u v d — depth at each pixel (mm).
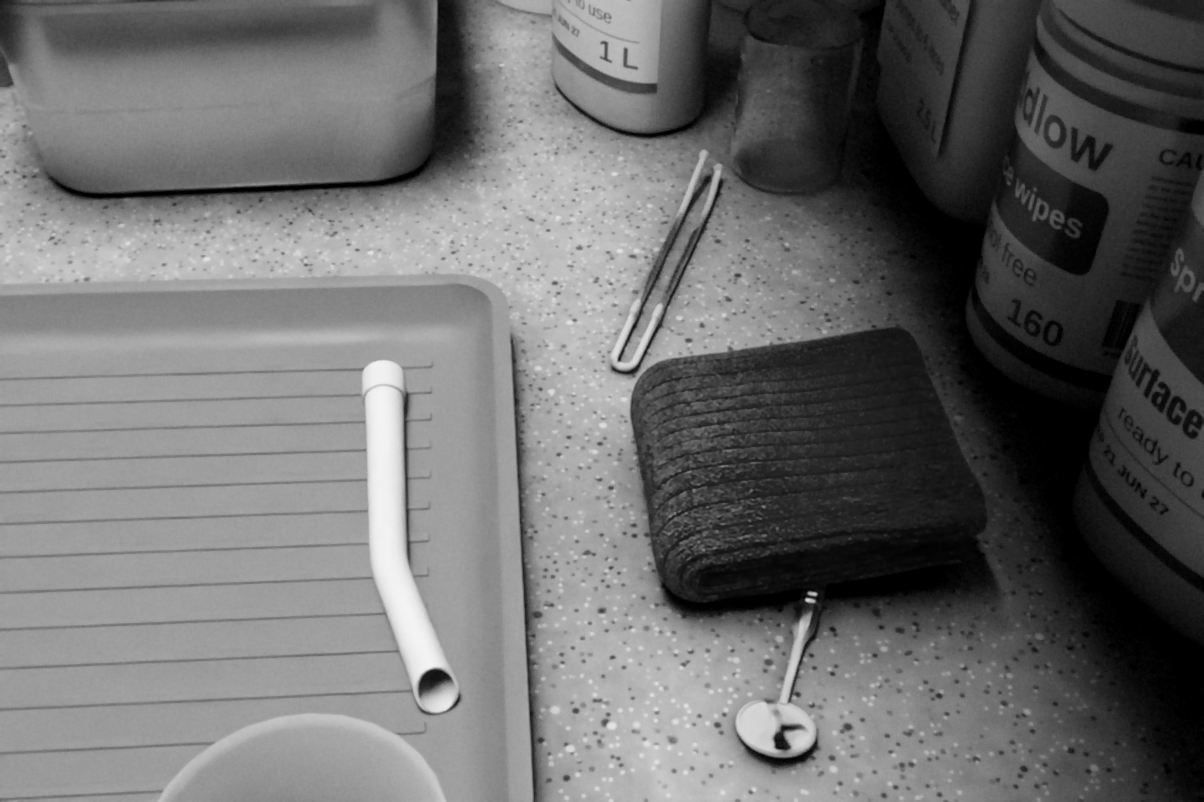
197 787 310
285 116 604
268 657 425
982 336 547
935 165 620
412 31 591
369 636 432
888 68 670
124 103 589
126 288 535
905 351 484
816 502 427
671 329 562
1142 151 456
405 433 505
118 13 561
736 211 631
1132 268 483
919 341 561
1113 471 447
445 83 716
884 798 396
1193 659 439
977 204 610
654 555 439
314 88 596
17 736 400
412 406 516
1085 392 520
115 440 497
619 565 462
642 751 406
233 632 432
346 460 493
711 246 609
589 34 661
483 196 634
